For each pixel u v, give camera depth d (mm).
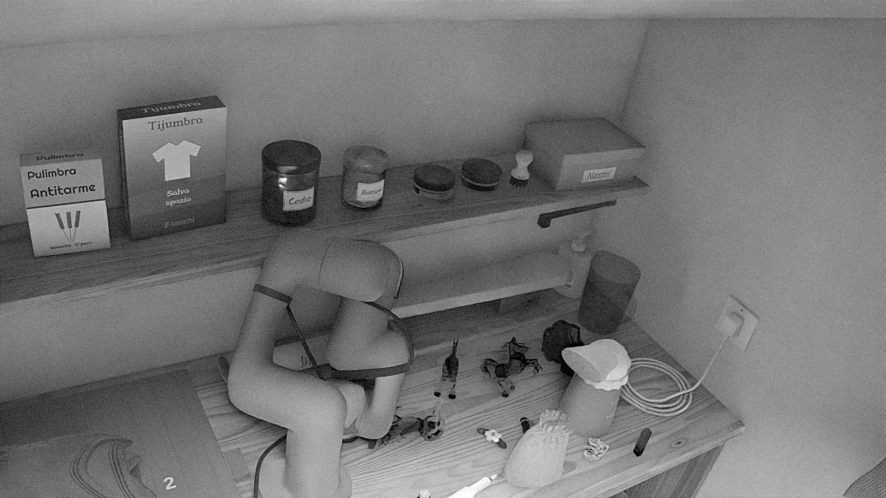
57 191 1002
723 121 1424
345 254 1052
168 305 1338
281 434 1309
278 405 1016
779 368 1404
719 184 1460
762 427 1460
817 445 1349
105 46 1033
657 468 1369
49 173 982
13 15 354
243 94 1187
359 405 1154
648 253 1665
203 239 1141
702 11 941
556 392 1501
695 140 1493
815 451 1355
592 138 1469
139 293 1292
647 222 1651
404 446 1330
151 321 1338
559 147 1410
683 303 1598
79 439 1135
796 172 1302
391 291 1151
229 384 1037
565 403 1413
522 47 1415
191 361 1422
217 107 1071
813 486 1368
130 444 1172
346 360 1145
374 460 1293
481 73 1402
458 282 1575
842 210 1235
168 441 1246
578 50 1489
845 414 1288
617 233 1741
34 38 707
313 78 1234
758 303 1425
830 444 1324
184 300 1350
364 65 1269
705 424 1479
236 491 1188
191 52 1105
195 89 1141
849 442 1287
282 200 1175
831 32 1189
